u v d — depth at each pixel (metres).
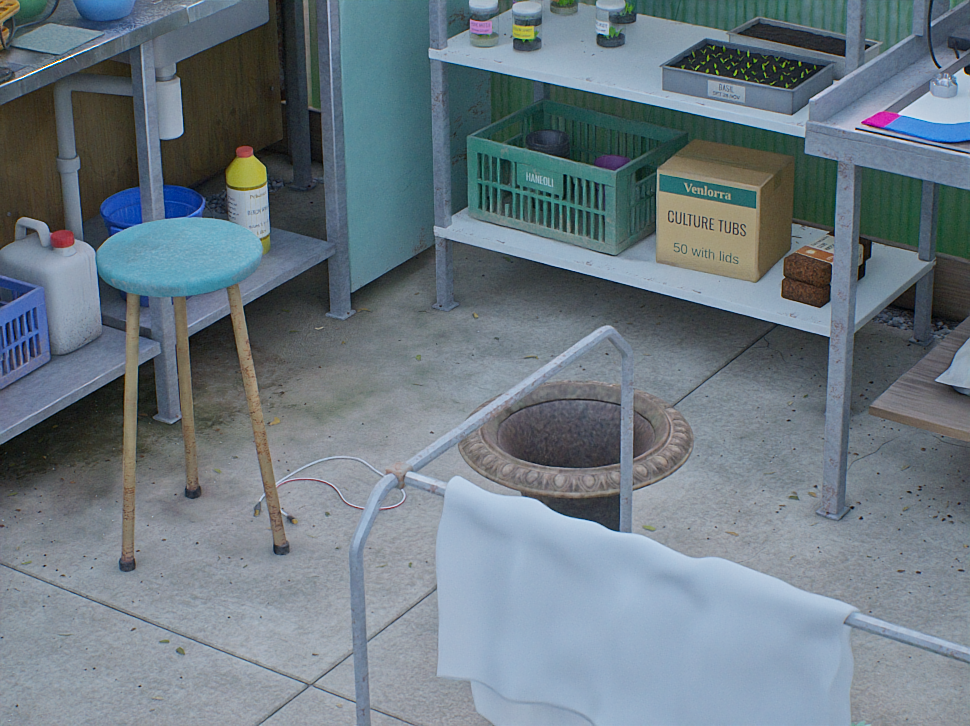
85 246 4.991
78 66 4.580
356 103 5.415
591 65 5.224
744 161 5.252
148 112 4.832
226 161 6.151
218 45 6.013
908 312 5.555
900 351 5.363
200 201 5.224
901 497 4.778
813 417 5.091
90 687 4.233
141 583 4.545
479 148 5.465
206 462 4.967
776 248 5.283
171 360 5.081
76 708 4.175
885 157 4.289
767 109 4.954
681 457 3.885
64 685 4.239
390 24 5.452
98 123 5.710
